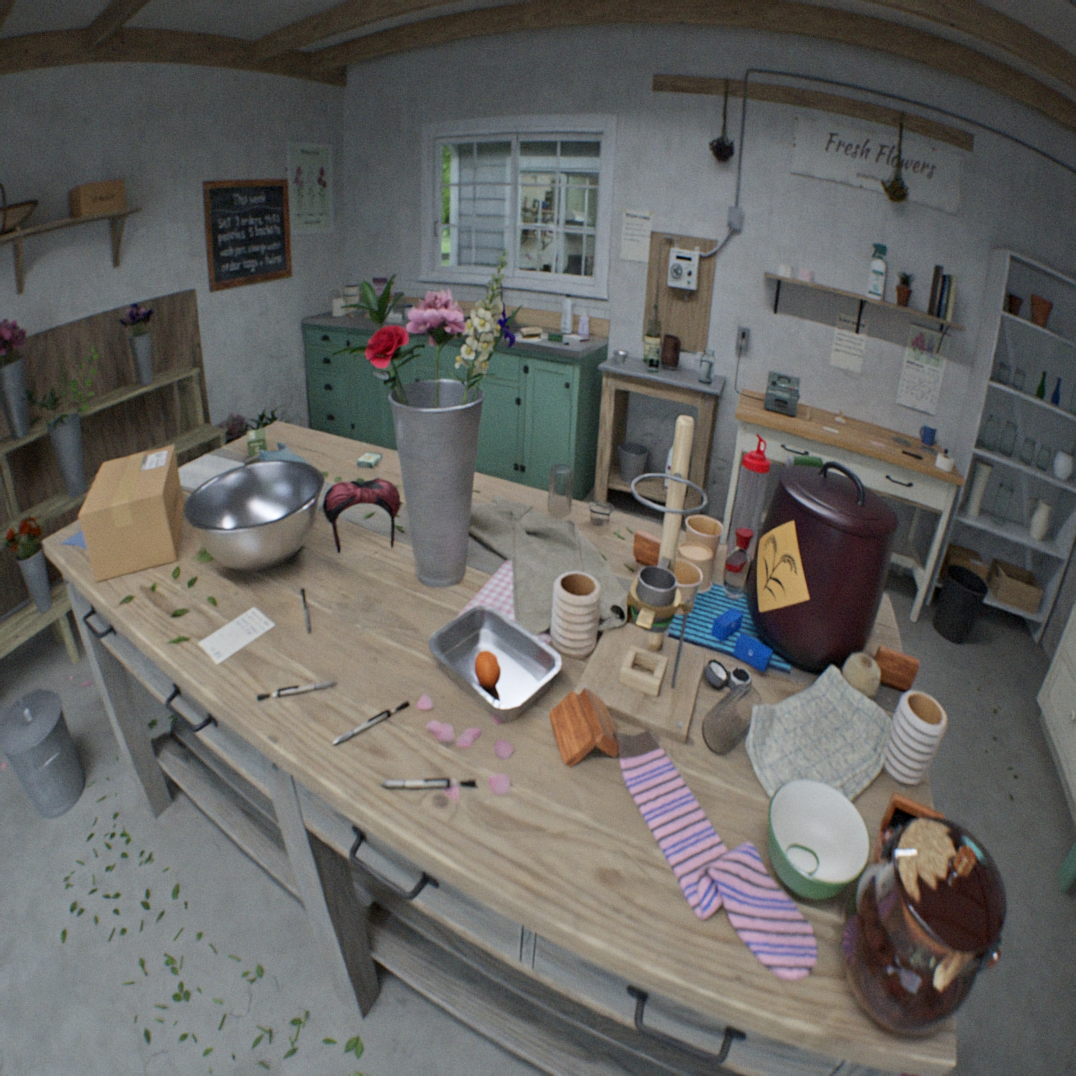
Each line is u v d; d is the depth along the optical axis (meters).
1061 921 1.220
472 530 1.337
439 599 1.121
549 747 0.821
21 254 1.954
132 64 2.294
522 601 1.123
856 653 0.888
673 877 0.646
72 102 2.032
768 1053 0.566
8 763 1.615
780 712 0.860
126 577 1.106
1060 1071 0.788
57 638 2.235
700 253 3.185
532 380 3.437
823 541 0.866
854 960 0.475
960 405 2.743
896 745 0.738
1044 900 1.316
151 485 1.127
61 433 2.134
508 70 3.336
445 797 0.736
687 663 0.961
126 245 2.662
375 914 1.300
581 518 1.446
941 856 0.447
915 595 3.031
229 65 2.892
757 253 3.072
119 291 2.701
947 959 0.389
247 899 1.451
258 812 1.710
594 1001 0.683
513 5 2.781
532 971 0.725
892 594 3.032
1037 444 2.532
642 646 0.996
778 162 2.820
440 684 0.920
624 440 3.889
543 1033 1.090
